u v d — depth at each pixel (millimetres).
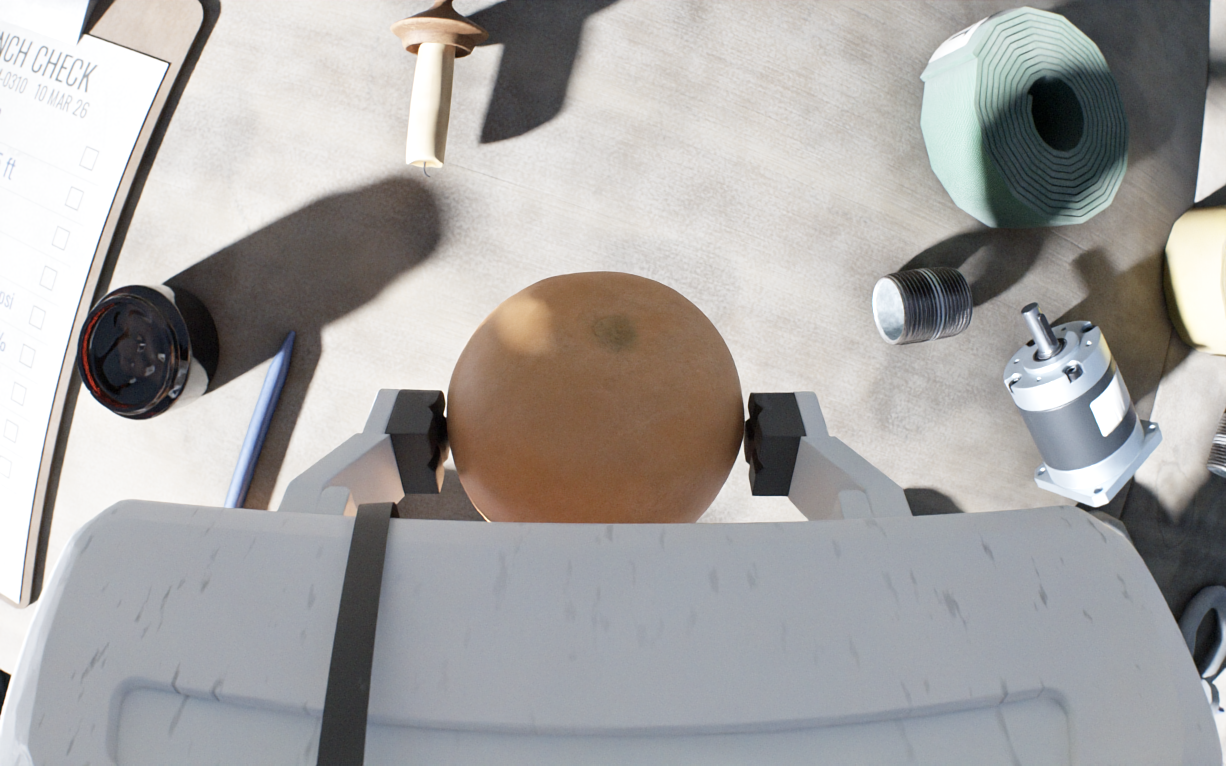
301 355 306
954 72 312
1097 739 85
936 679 97
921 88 341
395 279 310
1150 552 395
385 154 304
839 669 99
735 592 111
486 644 102
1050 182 304
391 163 305
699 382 153
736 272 333
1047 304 363
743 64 326
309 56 294
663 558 116
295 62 294
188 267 294
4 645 287
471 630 104
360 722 83
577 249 321
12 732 78
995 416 363
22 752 76
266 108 293
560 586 111
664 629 105
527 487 146
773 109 330
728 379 159
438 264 312
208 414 300
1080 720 89
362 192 304
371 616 100
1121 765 79
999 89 296
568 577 113
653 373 150
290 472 309
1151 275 376
